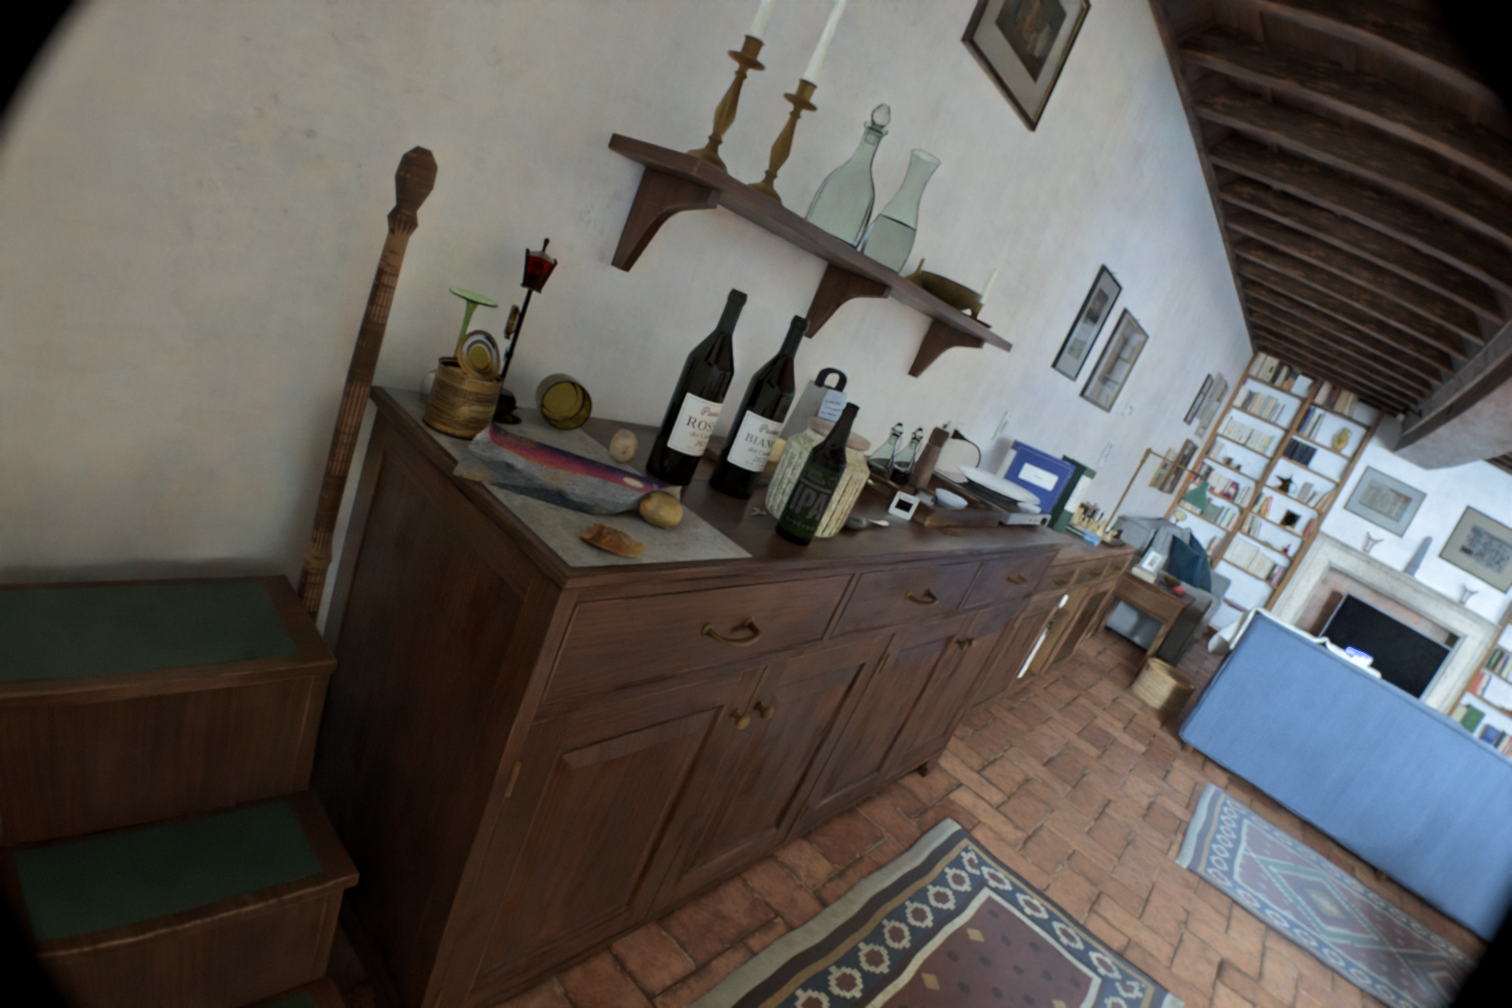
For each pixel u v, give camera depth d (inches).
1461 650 210.96
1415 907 113.85
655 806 44.79
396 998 38.62
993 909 75.75
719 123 41.43
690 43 42.07
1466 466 216.03
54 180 24.40
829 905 67.88
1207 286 156.93
